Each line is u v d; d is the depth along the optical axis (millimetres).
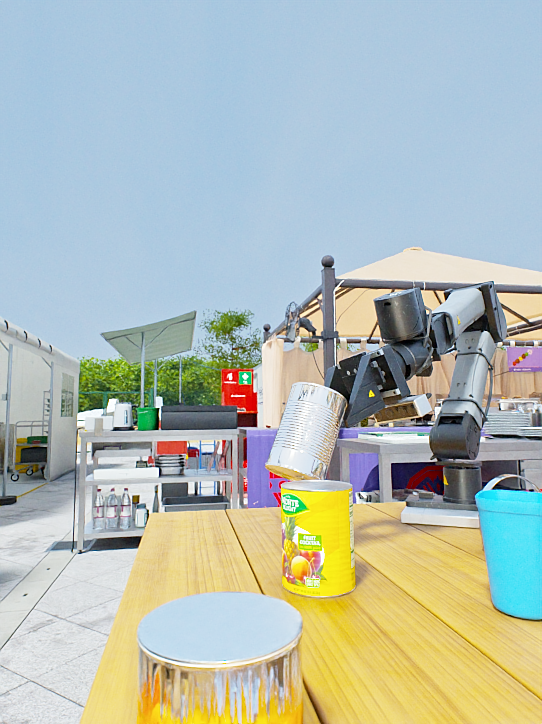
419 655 356
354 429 3888
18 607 2554
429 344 722
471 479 815
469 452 803
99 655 2023
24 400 9457
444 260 5159
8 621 2383
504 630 397
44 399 8908
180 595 480
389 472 2096
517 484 2234
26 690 1778
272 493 3713
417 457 2130
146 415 3726
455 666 341
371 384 639
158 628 249
